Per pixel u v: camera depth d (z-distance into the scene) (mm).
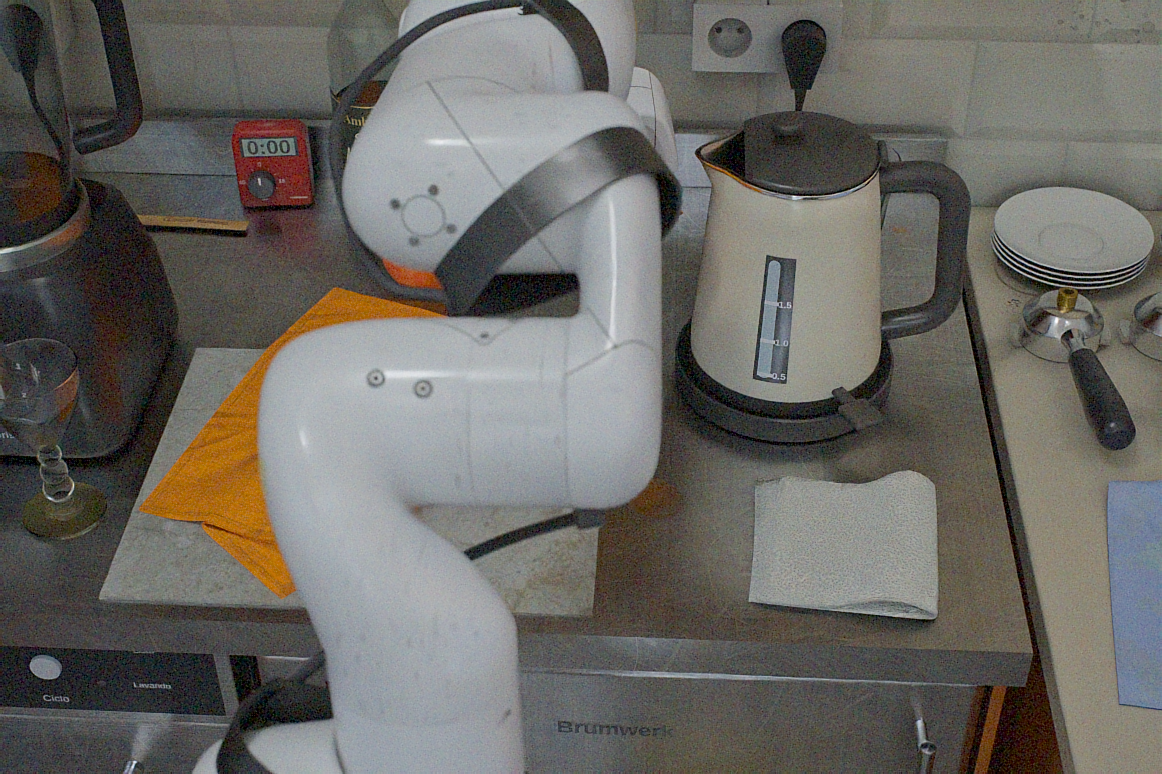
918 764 1214
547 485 718
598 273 727
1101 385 1350
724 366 1328
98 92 1635
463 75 803
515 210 740
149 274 1373
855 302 1288
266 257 1545
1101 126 1592
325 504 689
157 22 1587
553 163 741
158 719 1322
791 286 1264
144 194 1632
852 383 1330
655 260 749
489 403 706
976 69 1566
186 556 1234
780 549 1229
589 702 1255
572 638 1176
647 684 1238
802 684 1228
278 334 1452
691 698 1245
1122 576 1247
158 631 1197
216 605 1199
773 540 1236
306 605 714
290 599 1199
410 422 708
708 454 1323
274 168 1582
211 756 761
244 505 1265
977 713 1242
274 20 1577
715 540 1247
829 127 1281
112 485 1300
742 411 1342
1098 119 1588
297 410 704
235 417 1357
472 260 752
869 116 1600
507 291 795
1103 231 1567
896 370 1405
